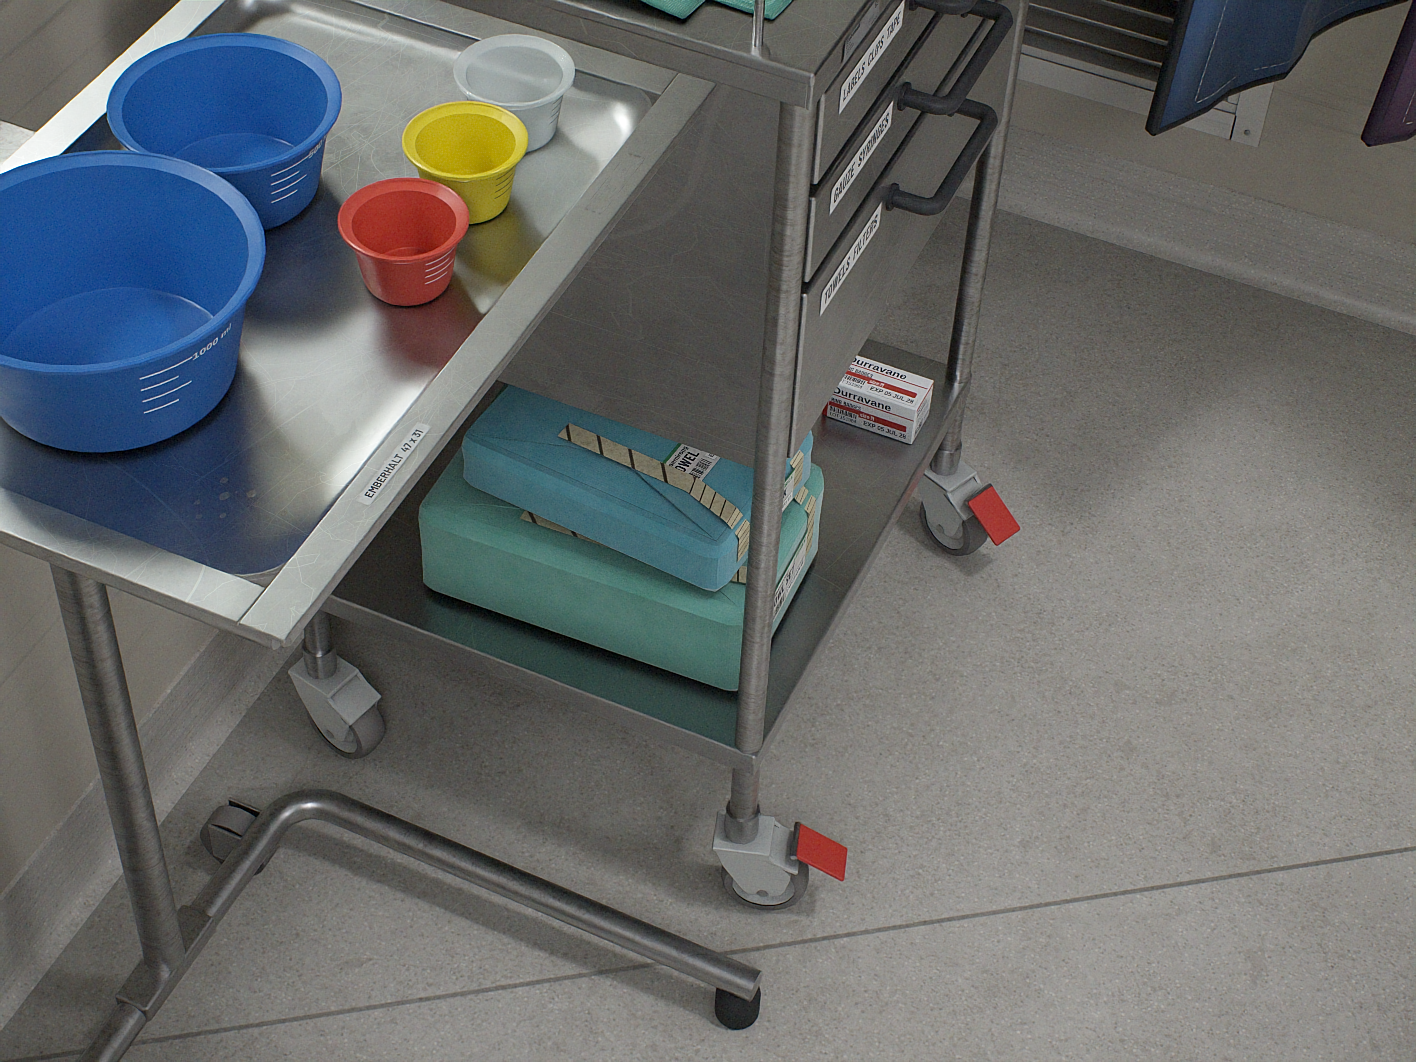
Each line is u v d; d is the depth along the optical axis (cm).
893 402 216.0
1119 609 234.4
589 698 197.2
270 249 131.8
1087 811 217.1
